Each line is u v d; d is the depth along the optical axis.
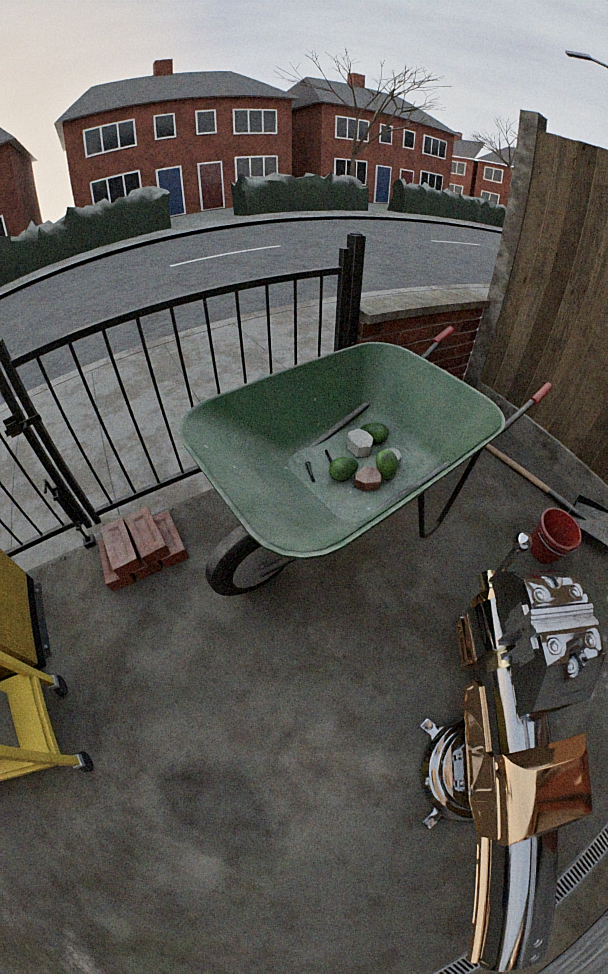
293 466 1.149
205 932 0.435
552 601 0.610
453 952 0.331
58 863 0.507
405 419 1.233
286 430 1.160
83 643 1.055
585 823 0.563
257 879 0.592
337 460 1.073
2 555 1.012
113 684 0.973
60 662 0.997
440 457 1.143
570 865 0.464
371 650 1.081
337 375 1.200
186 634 1.109
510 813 0.426
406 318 1.386
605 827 0.521
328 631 1.127
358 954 0.384
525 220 1.113
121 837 0.634
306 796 0.779
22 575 1.115
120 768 0.792
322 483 1.102
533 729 0.578
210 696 0.977
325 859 0.641
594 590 1.160
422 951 0.361
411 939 0.407
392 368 1.243
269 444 1.138
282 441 1.166
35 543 1.192
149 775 0.791
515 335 1.509
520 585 0.664
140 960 0.294
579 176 0.752
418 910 0.487
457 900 0.490
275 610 1.175
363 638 1.108
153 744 0.859
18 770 0.579
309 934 0.452
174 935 0.408
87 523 1.288
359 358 1.228
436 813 0.684
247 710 0.953
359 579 1.251
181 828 0.688
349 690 0.996
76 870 0.509
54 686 0.867
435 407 1.147
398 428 1.249
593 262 0.954
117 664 1.020
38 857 0.497
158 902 0.493
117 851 0.597
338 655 1.072
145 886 0.528
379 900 0.531
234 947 0.402
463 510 1.450
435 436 1.158
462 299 1.466
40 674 0.818
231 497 0.764
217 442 0.978
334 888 0.572
